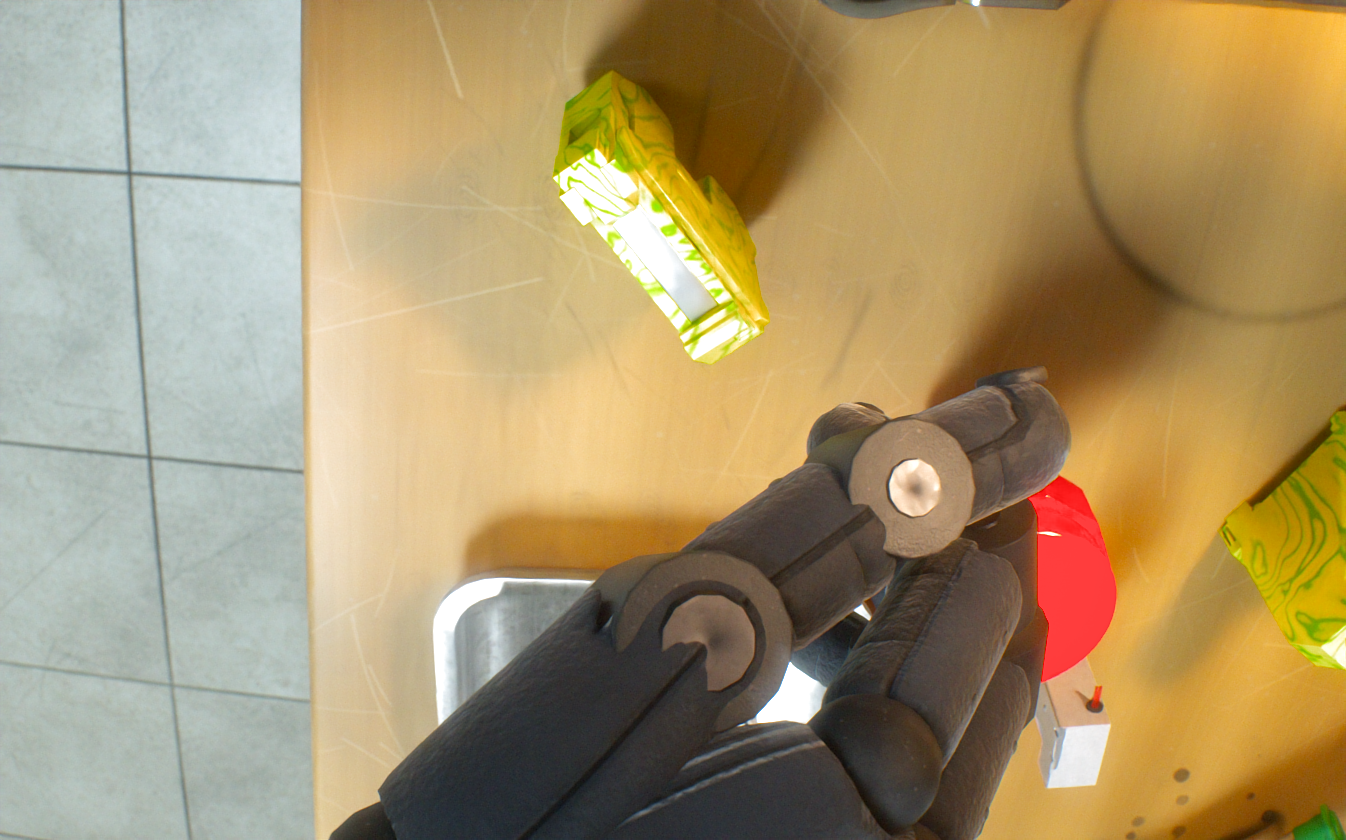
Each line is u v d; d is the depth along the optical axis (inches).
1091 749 15.44
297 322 56.82
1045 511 13.65
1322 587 14.77
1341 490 15.31
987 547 7.63
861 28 14.45
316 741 20.04
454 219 15.92
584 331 16.47
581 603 6.97
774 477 17.22
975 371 16.29
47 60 52.16
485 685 6.89
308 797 70.02
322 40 15.02
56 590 64.83
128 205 54.89
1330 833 17.48
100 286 56.76
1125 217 15.17
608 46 14.80
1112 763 19.14
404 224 16.00
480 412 17.12
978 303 15.86
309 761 68.73
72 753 70.15
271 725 67.75
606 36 14.75
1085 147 14.83
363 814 6.66
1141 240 15.28
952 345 16.15
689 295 13.17
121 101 52.78
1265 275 15.32
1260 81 14.22
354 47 15.03
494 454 17.39
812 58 14.66
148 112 52.92
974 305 15.88
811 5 14.38
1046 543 13.31
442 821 6.29
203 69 51.92
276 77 51.87
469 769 6.39
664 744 6.44
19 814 73.01
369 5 14.79
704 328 13.19
